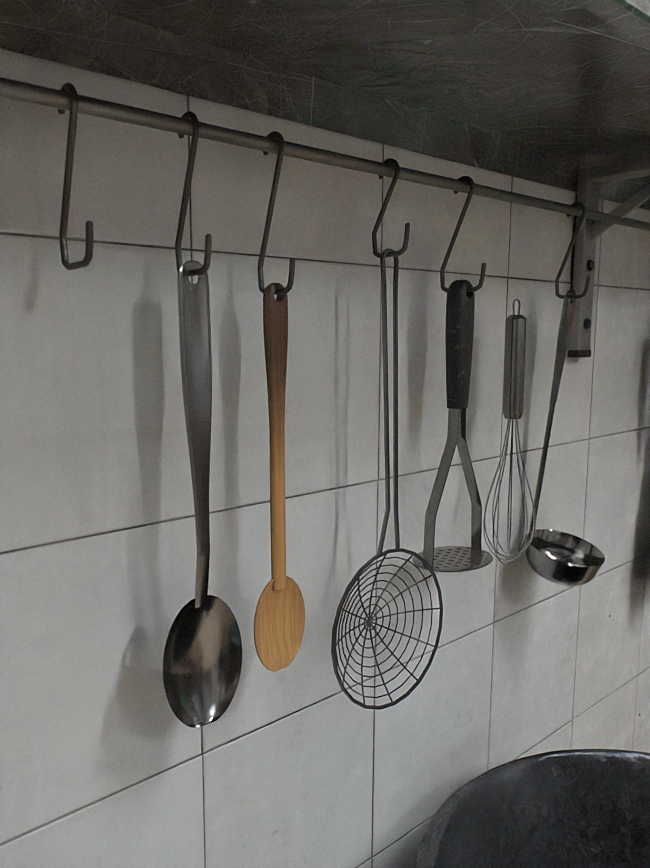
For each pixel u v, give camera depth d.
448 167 0.719
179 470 0.552
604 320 0.964
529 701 0.945
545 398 0.888
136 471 0.528
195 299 0.482
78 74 0.468
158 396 0.533
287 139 0.584
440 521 0.776
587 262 0.886
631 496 1.078
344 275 0.643
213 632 0.534
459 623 0.820
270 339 0.526
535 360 0.864
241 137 0.491
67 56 0.460
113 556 0.523
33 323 0.467
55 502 0.490
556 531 0.883
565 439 0.931
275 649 0.568
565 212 0.774
